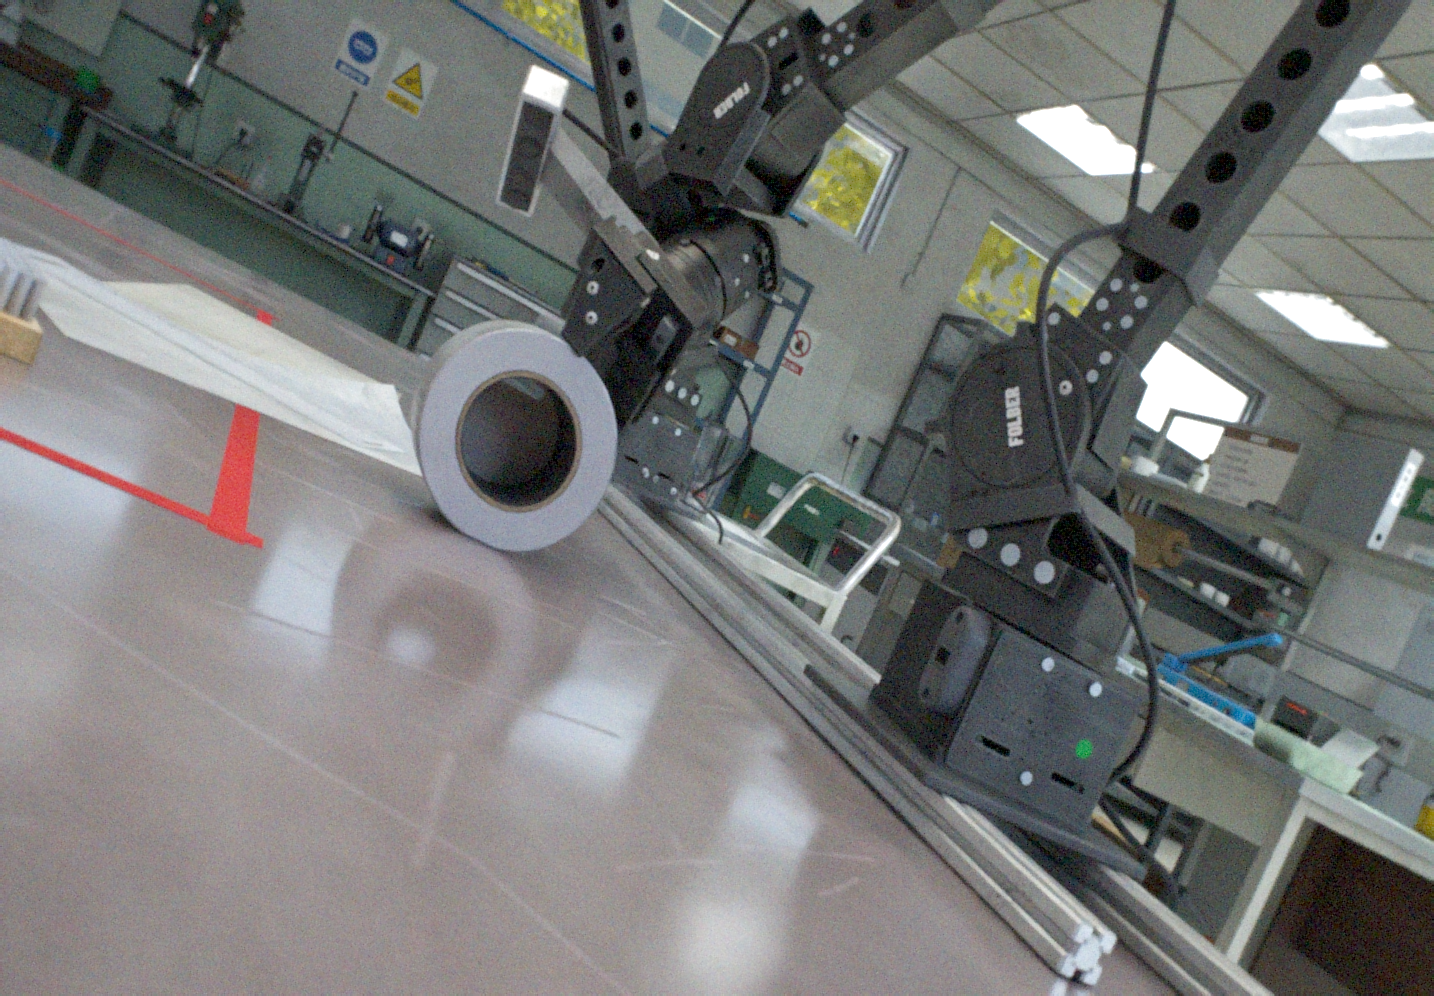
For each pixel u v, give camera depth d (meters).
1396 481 3.704
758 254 0.774
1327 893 3.873
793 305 6.475
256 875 0.237
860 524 6.761
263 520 0.487
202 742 0.278
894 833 0.534
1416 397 7.396
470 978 0.241
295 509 0.532
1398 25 3.920
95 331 0.681
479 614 0.523
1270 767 2.831
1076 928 0.453
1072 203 7.274
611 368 0.741
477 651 0.467
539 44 6.289
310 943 0.224
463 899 0.271
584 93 6.405
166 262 1.233
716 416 6.957
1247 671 4.061
